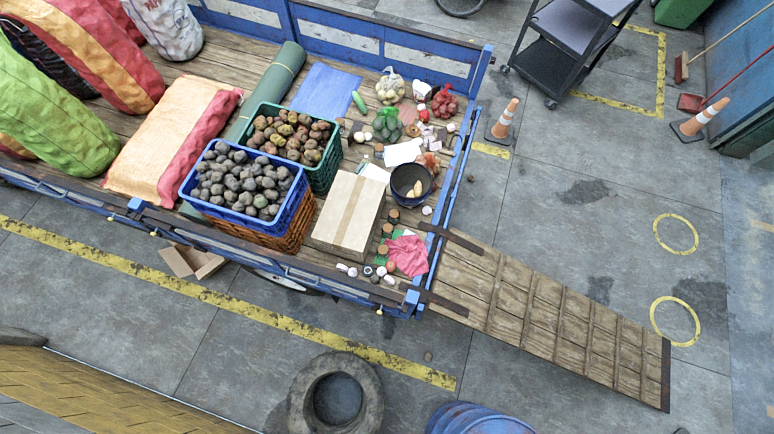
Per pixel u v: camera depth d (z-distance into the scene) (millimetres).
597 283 2936
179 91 2284
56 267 2858
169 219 1707
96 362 2591
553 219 3157
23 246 2918
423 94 2569
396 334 2730
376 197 1990
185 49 2535
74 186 1762
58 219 3021
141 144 2120
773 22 3200
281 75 2430
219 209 1660
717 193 3313
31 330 2664
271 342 2680
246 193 1664
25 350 2380
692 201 3271
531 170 3353
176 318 2729
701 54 3664
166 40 2421
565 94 3526
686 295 2918
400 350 2685
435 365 2650
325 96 2540
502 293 2228
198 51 2652
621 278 2960
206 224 2083
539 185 3291
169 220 1705
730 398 2620
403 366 2640
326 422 2483
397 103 2497
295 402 2089
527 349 2200
